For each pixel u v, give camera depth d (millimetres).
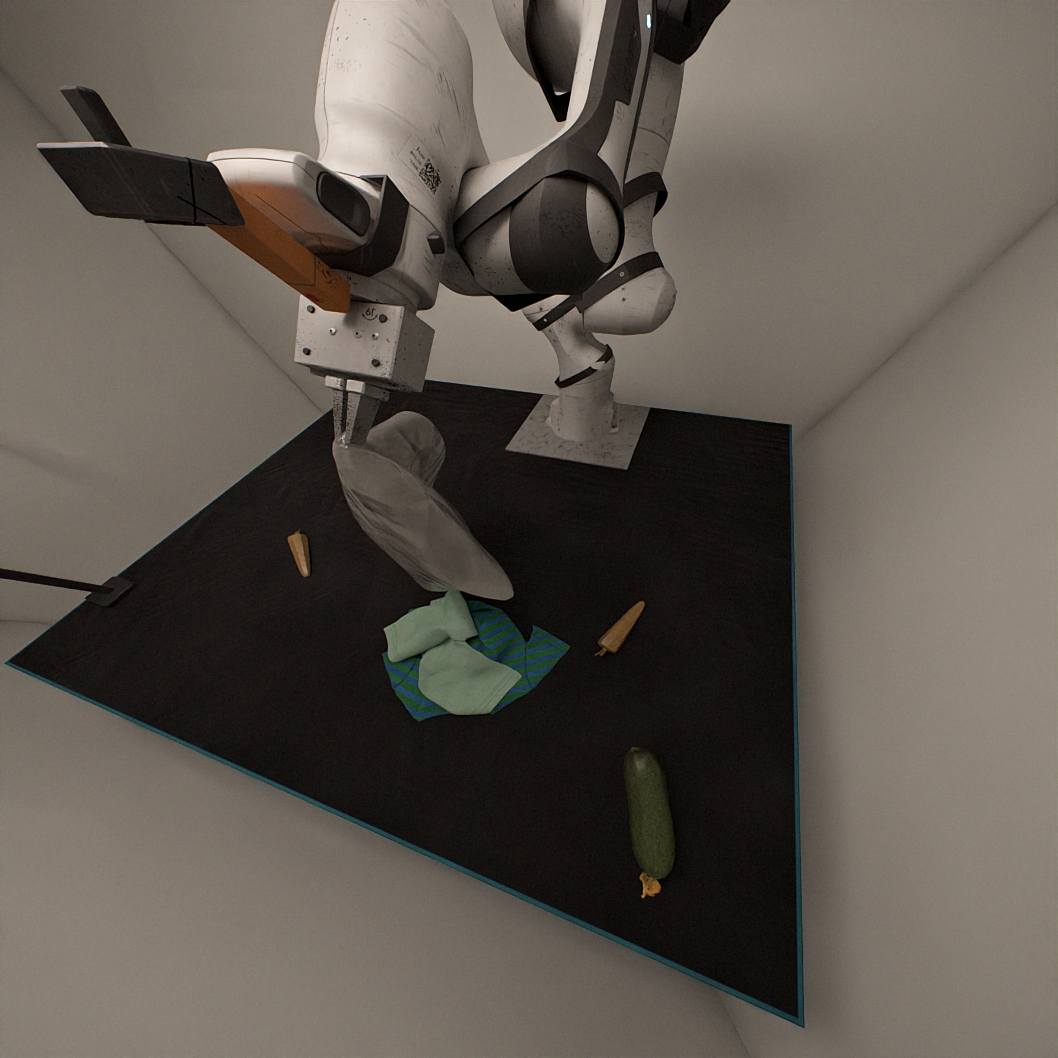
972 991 297
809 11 453
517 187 221
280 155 157
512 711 474
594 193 219
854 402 873
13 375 979
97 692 517
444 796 421
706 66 516
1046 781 304
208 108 755
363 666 521
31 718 669
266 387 1601
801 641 698
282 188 164
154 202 132
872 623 549
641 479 729
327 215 178
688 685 483
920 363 690
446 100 198
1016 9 414
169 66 708
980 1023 286
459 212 251
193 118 782
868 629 552
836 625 623
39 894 379
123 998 318
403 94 185
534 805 412
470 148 241
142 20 656
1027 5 410
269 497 752
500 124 640
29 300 957
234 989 352
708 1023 488
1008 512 423
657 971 551
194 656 544
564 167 206
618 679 492
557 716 468
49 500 1093
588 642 526
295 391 1732
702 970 331
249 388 1538
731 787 413
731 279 755
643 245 458
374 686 503
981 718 366
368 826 407
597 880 371
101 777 577
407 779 433
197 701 502
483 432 854
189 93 740
